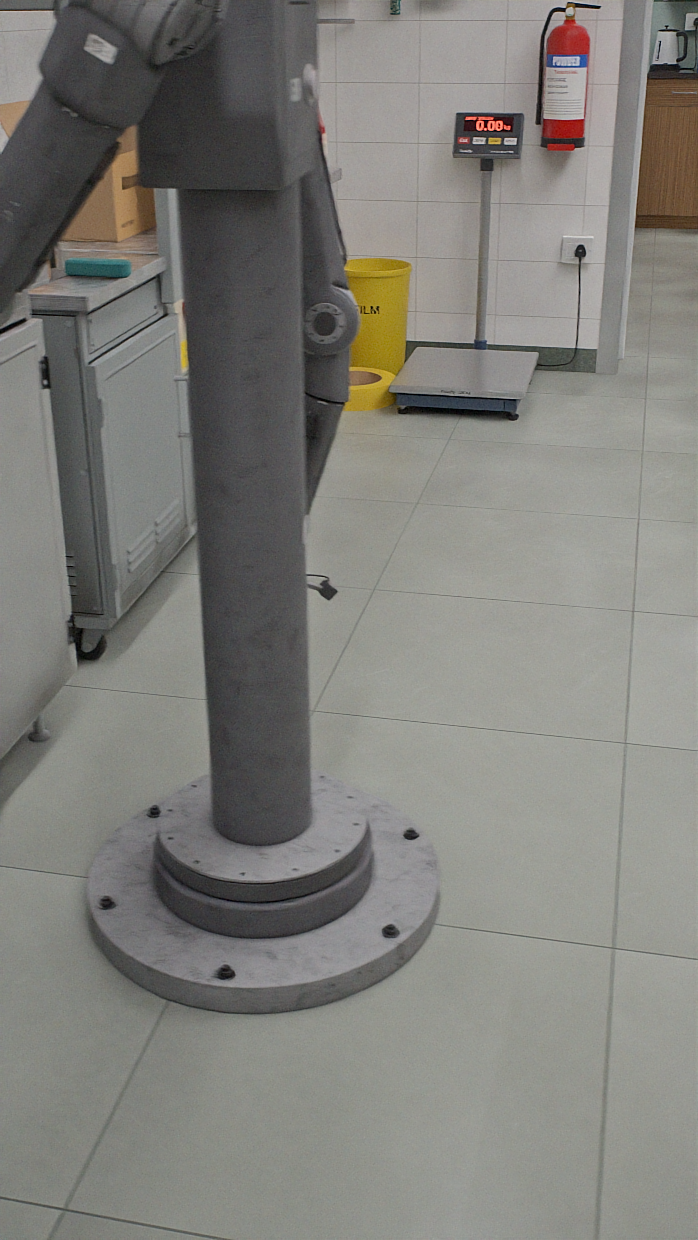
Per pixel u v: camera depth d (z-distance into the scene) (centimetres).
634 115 451.4
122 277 251.8
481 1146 159.8
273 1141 160.7
